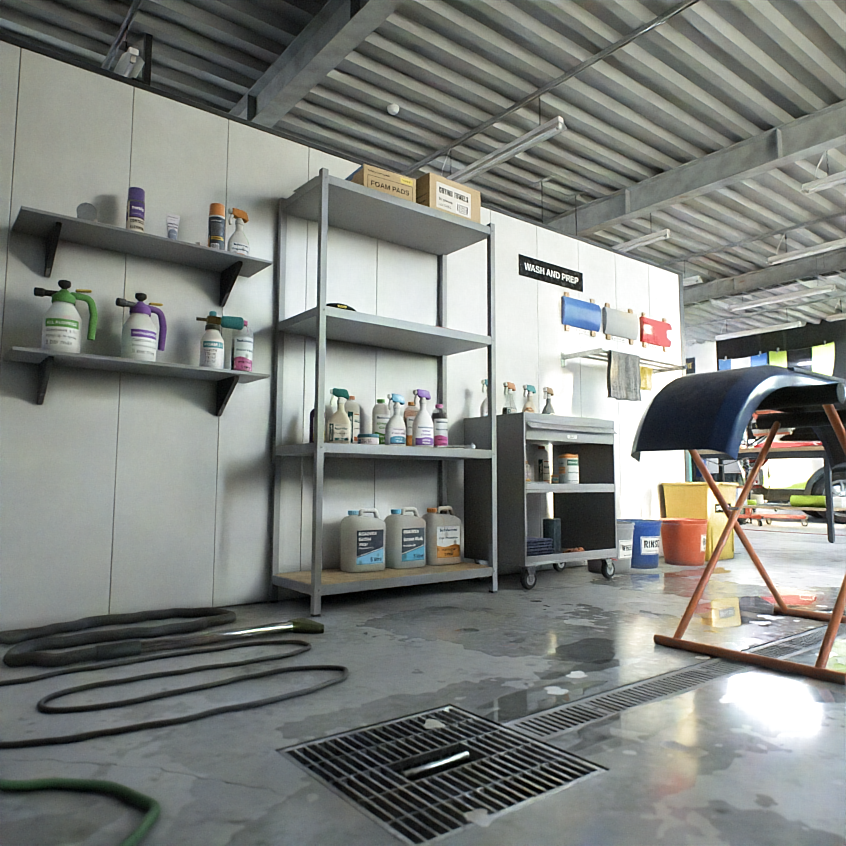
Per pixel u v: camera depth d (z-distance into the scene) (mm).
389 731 1416
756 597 3050
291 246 3073
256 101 5553
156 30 4769
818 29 4829
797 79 5428
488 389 3245
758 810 1067
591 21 4707
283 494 2957
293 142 3120
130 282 2624
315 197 2883
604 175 7005
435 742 1369
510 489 3279
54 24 4814
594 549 3715
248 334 2911
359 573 2910
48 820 1025
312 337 3105
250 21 4671
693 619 2553
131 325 2457
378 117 5917
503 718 1476
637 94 5528
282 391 2953
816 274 8886
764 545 5587
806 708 1551
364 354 3276
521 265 4013
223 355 2688
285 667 1825
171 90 5600
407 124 6092
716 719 1476
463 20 4701
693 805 1083
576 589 3253
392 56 5048
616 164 6748
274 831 996
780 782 1167
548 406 3868
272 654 2010
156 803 1046
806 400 1876
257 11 4627
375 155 6585
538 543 3404
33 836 979
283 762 1240
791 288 11019
